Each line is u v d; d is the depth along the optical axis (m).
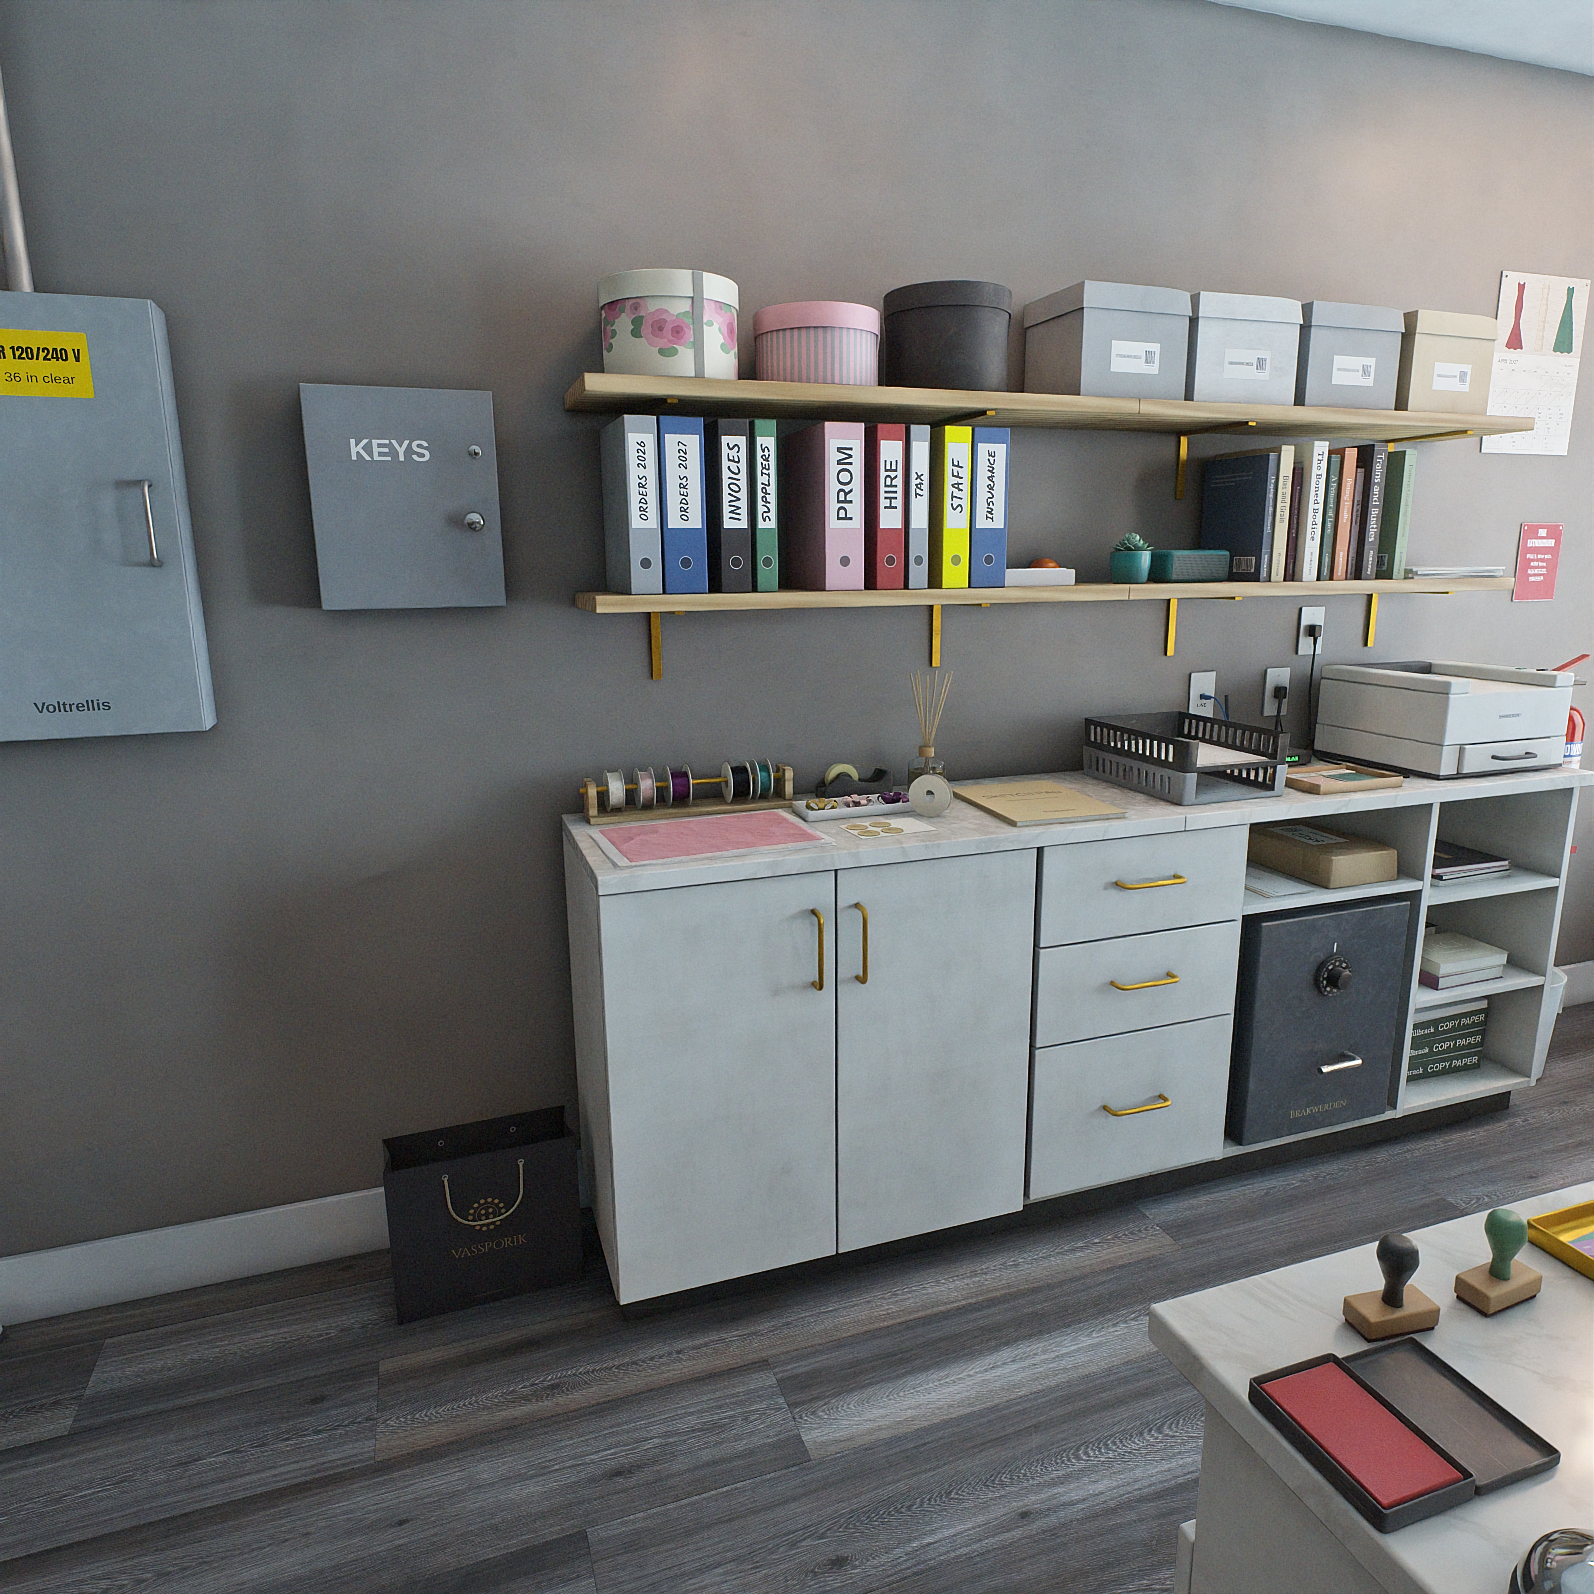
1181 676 2.501
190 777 1.848
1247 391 2.142
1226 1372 0.735
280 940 1.950
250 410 1.769
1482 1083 2.527
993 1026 1.970
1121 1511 1.520
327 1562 1.454
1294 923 2.181
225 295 1.726
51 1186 1.903
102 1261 1.944
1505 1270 0.794
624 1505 1.537
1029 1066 2.066
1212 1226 2.162
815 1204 1.917
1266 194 2.324
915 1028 1.914
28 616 1.635
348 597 1.793
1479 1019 2.577
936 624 2.255
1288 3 2.211
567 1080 2.190
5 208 1.568
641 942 1.707
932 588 2.025
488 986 2.096
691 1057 1.777
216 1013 1.938
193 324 1.720
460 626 1.946
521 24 1.790
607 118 1.861
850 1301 1.954
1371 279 2.459
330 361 1.794
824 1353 1.827
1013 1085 2.012
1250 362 2.130
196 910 1.893
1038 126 2.123
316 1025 2.001
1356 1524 0.625
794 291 2.027
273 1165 2.026
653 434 1.761
